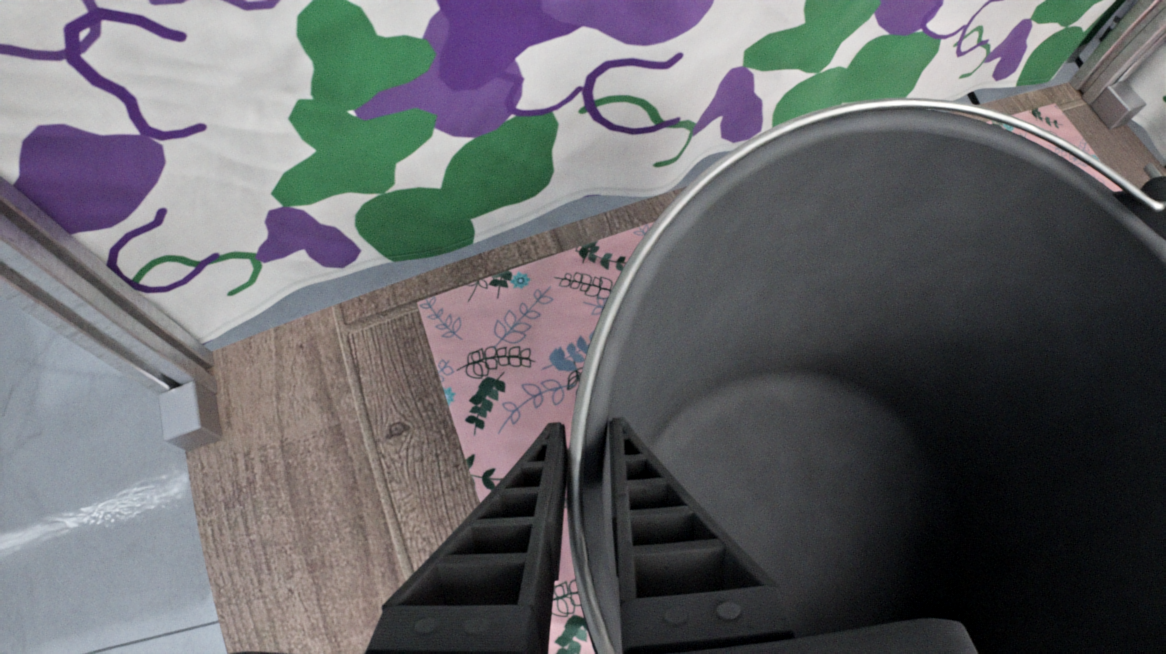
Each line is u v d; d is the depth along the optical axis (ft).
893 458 1.423
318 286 4.371
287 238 1.473
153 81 0.936
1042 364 0.976
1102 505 0.854
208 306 1.511
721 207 0.750
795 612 1.293
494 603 0.410
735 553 0.381
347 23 0.979
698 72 1.391
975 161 0.795
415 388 1.558
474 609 0.351
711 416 1.479
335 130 1.206
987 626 1.042
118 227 1.142
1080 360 0.889
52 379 4.124
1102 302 0.805
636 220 1.736
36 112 0.838
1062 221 0.788
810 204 0.891
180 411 1.418
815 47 1.461
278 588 1.362
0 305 4.418
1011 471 1.117
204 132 1.089
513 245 1.713
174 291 1.394
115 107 0.932
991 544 1.156
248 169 1.221
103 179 1.029
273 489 1.459
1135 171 1.817
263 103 1.084
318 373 1.579
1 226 0.826
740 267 0.970
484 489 1.453
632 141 1.554
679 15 1.196
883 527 1.358
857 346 1.319
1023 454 1.077
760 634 0.308
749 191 0.773
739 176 0.728
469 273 1.682
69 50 0.798
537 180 1.609
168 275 1.342
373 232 1.560
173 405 1.425
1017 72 1.889
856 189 0.881
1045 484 1.012
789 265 1.046
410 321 1.631
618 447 0.558
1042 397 1.000
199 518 1.427
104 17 0.788
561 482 0.549
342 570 1.382
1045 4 1.577
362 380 1.569
